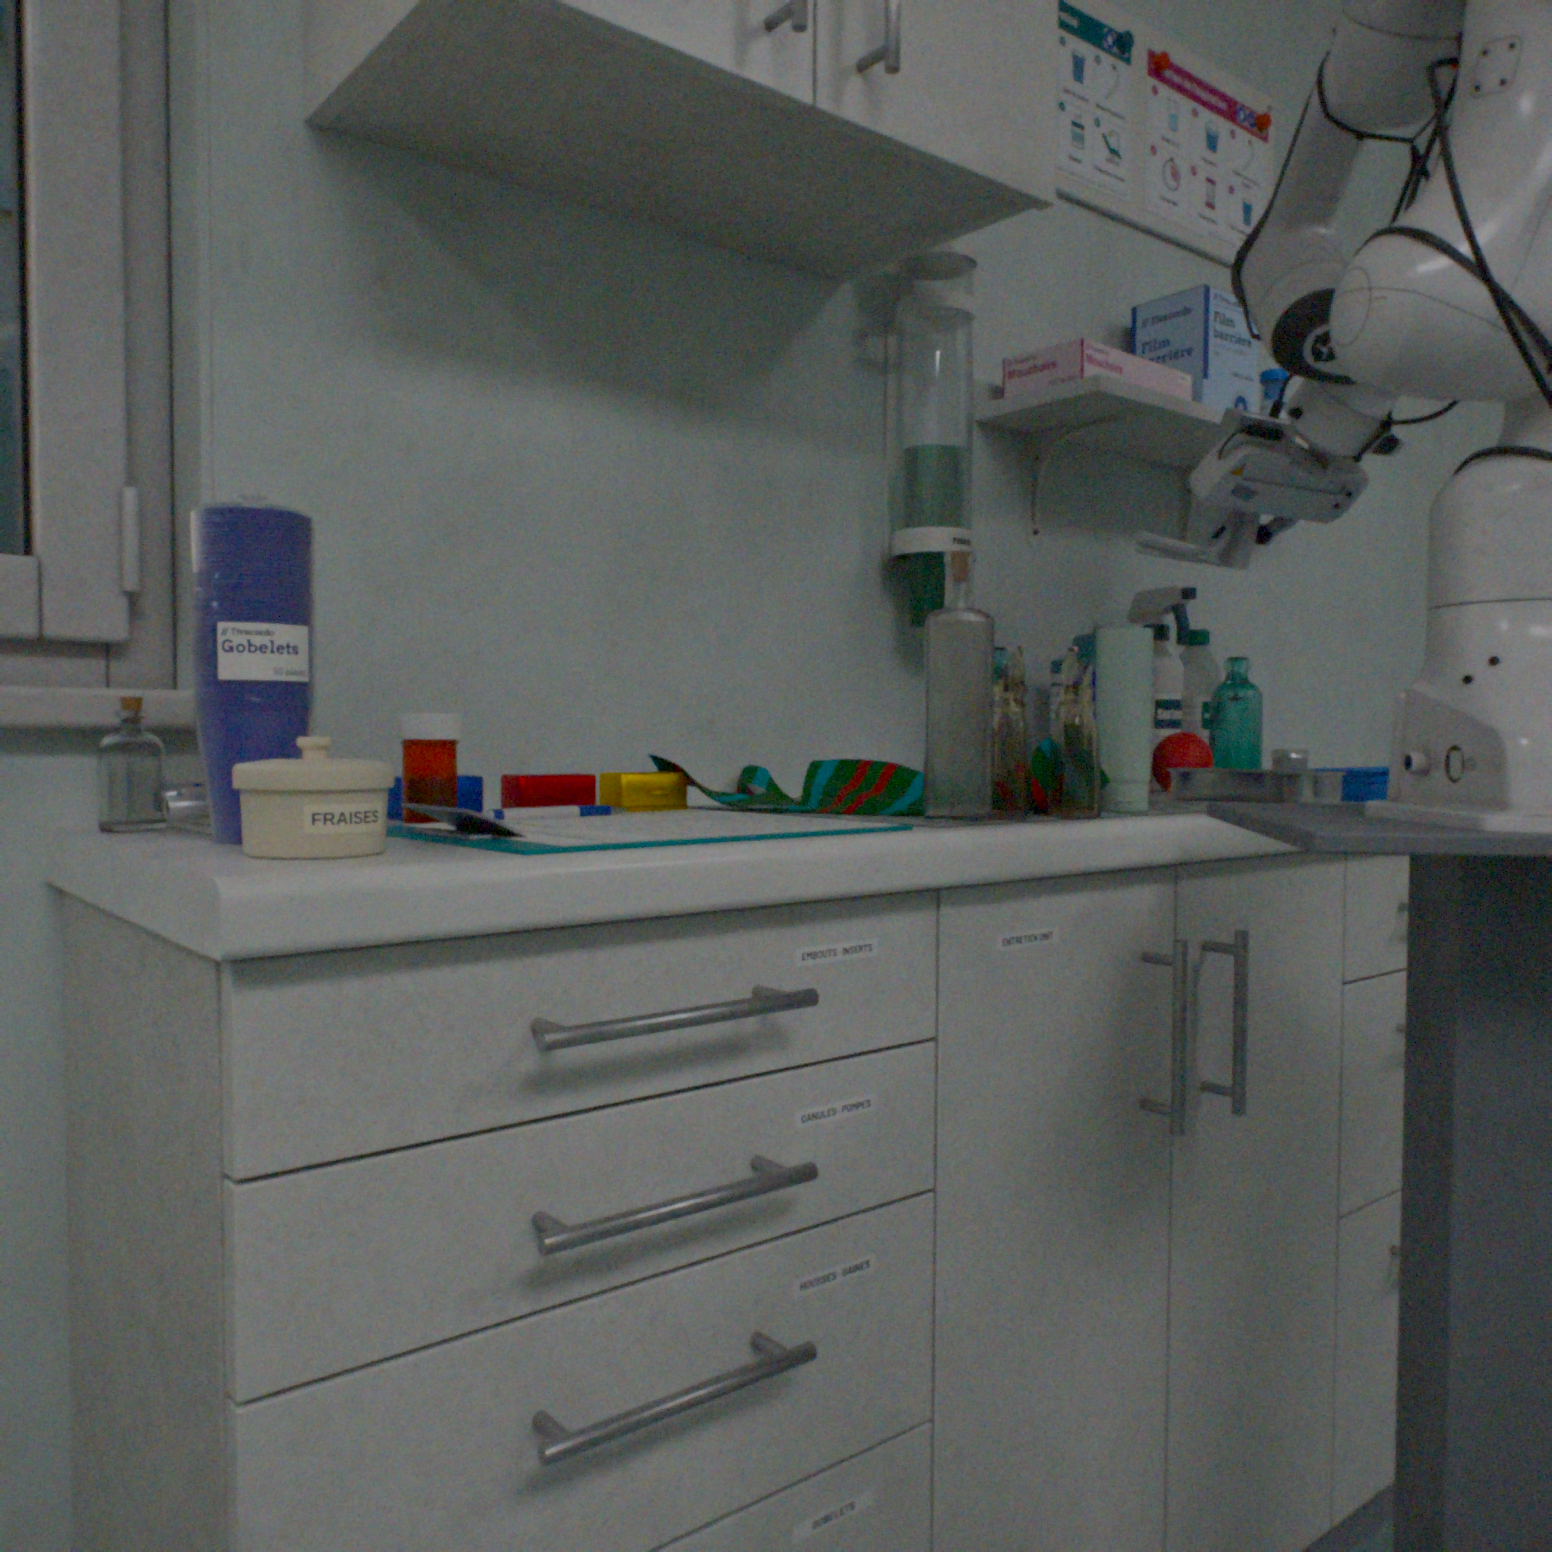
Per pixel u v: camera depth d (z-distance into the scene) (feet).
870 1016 2.991
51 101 3.183
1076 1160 3.494
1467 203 2.640
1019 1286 3.361
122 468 3.310
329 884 2.108
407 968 2.277
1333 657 6.858
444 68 3.122
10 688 2.937
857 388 4.659
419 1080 2.298
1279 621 6.508
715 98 3.262
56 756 3.083
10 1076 3.045
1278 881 4.099
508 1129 2.421
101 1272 2.849
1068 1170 3.474
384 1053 2.255
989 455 5.113
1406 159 7.182
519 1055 2.421
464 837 2.605
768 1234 2.819
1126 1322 3.663
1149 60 5.610
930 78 3.515
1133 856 3.474
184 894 2.153
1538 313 2.636
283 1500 2.170
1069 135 5.289
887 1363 3.064
